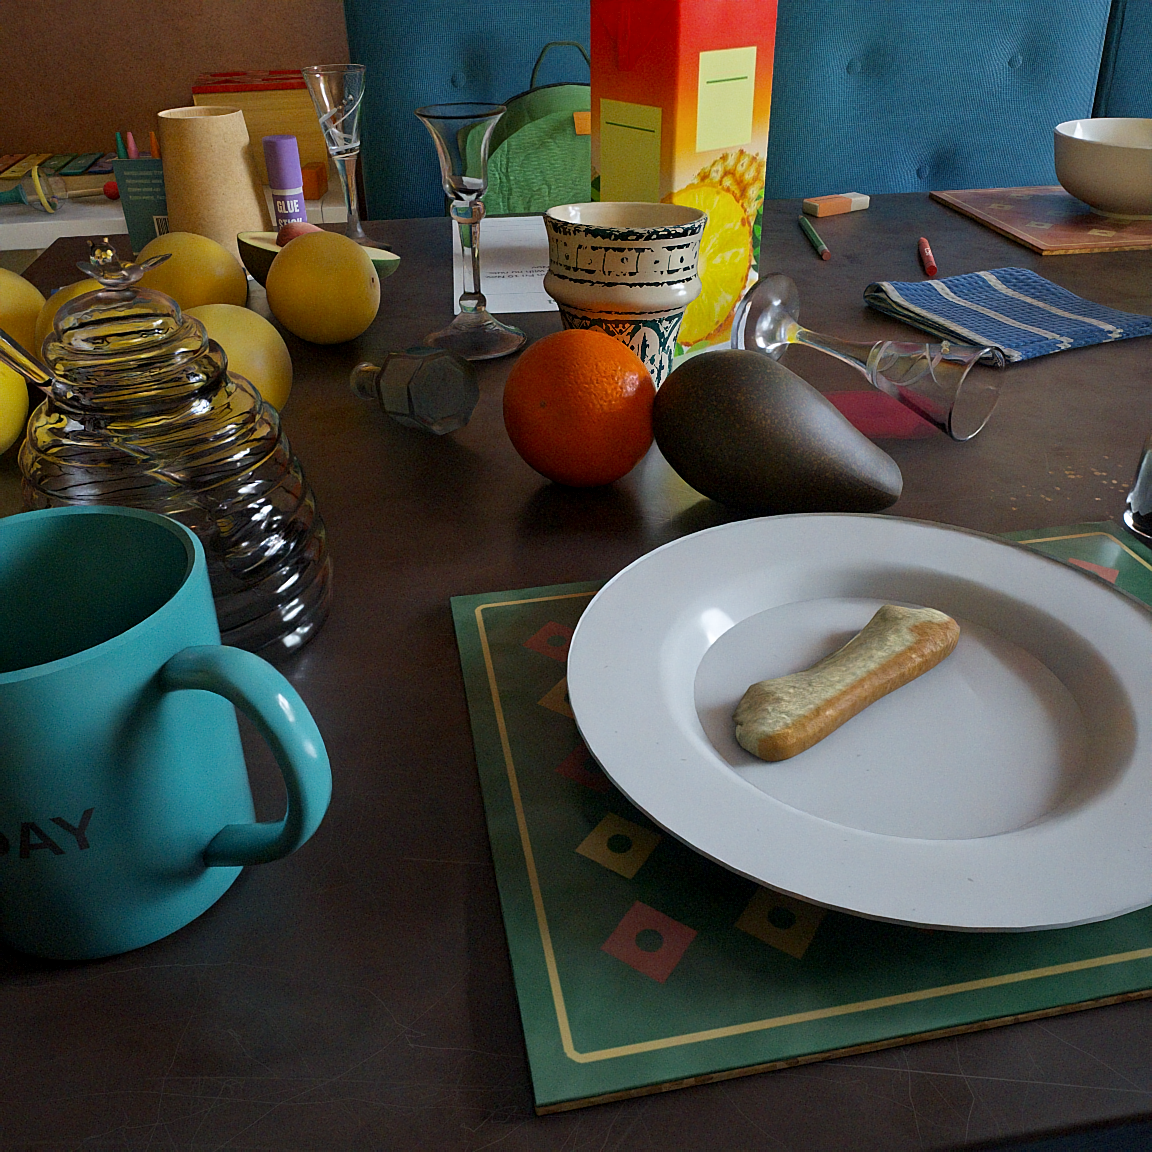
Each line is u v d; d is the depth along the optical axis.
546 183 1.039
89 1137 0.237
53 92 1.421
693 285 0.505
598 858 0.298
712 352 0.463
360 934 0.283
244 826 0.281
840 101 1.240
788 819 0.288
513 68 1.183
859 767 0.322
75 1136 0.237
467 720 0.359
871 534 0.419
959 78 1.243
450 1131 0.237
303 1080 0.248
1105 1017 0.259
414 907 0.291
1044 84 1.263
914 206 0.982
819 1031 0.251
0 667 0.296
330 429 0.568
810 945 0.272
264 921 0.287
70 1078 0.249
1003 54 1.247
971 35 1.224
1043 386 0.604
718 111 0.558
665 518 0.478
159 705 0.249
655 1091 0.243
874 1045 0.250
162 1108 0.242
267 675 0.244
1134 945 0.270
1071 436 0.546
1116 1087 0.243
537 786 0.324
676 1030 0.252
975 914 0.258
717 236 0.594
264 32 1.422
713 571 0.398
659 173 0.565
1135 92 1.303
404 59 1.165
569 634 0.392
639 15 0.537
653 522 0.475
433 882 0.298
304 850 0.309
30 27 1.378
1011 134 1.282
